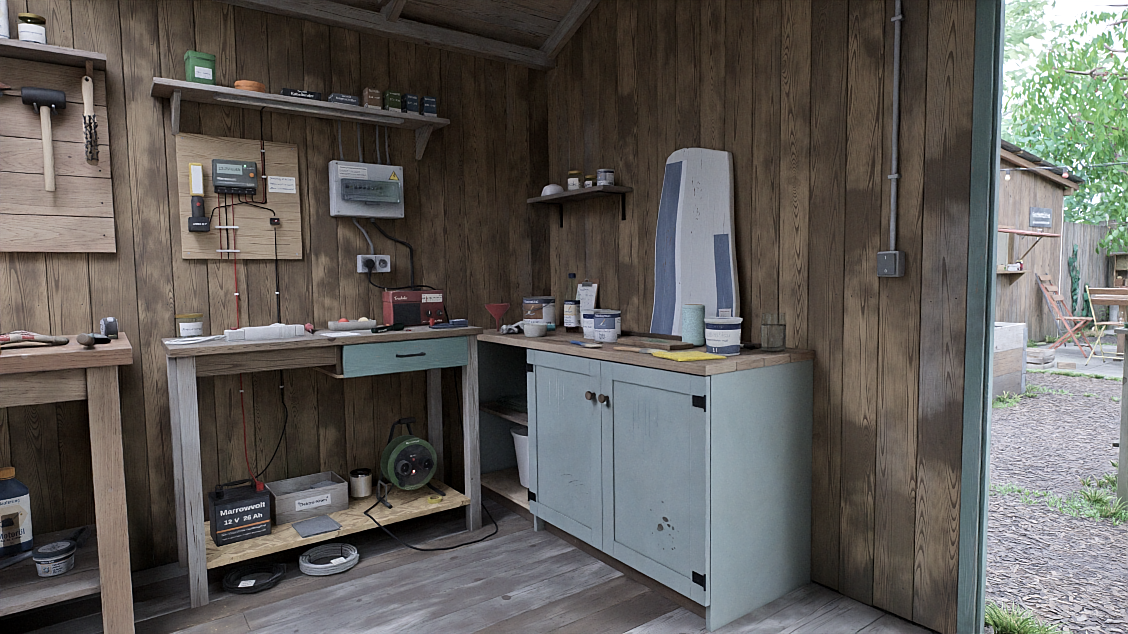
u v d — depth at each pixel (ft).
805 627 6.259
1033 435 13.322
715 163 7.813
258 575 7.516
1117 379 19.606
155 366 7.670
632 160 9.187
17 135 6.775
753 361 6.355
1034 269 28.685
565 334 9.219
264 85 7.845
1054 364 22.980
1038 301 29.165
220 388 8.093
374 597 6.962
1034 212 28.251
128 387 7.522
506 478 9.972
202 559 6.816
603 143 9.686
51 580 5.916
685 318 7.448
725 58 7.762
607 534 7.305
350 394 9.069
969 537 5.815
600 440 7.316
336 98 8.293
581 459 7.665
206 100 7.726
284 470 8.596
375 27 8.790
